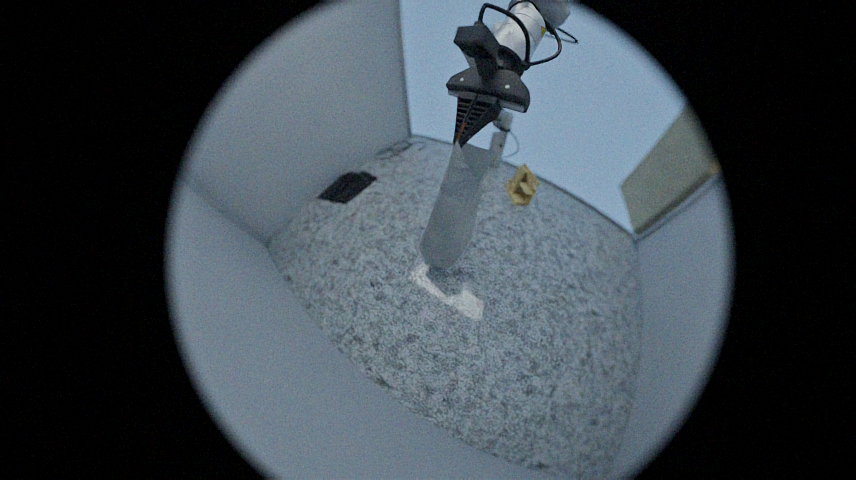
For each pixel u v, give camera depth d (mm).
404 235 613
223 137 224
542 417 330
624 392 333
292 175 555
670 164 1253
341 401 221
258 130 323
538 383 382
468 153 246
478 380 391
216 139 205
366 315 463
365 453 143
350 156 786
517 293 521
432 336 447
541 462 258
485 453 282
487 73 148
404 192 734
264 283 338
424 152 941
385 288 509
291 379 176
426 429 293
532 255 597
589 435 280
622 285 548
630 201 2211
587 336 447
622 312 486
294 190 602
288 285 482
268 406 104
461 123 199
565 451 266
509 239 627
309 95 405
